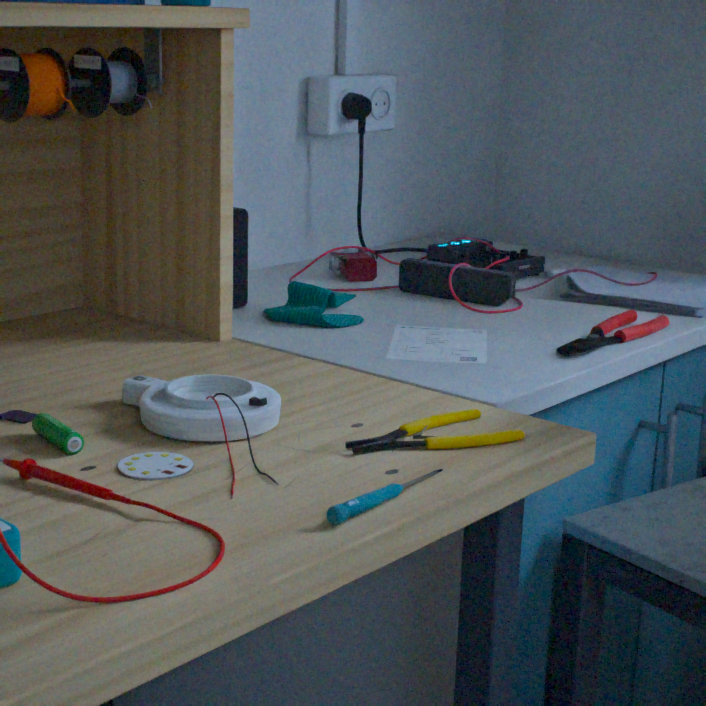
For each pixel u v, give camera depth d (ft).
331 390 4.045
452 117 6.791
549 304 5.320
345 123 5.917
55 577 2.687
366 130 6.044
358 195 5.952
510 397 4.029
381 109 6.095
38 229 4.809
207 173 4.457
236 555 2.821
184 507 3.078
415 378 4.204
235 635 2.646
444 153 6.798
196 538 2.903
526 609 4.427
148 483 3.224
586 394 4.462
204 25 4.143
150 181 4.655
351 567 2.913
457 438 3.541
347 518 2.995
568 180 6.917
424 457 3.470
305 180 5.998
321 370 4.262
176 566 2.757
